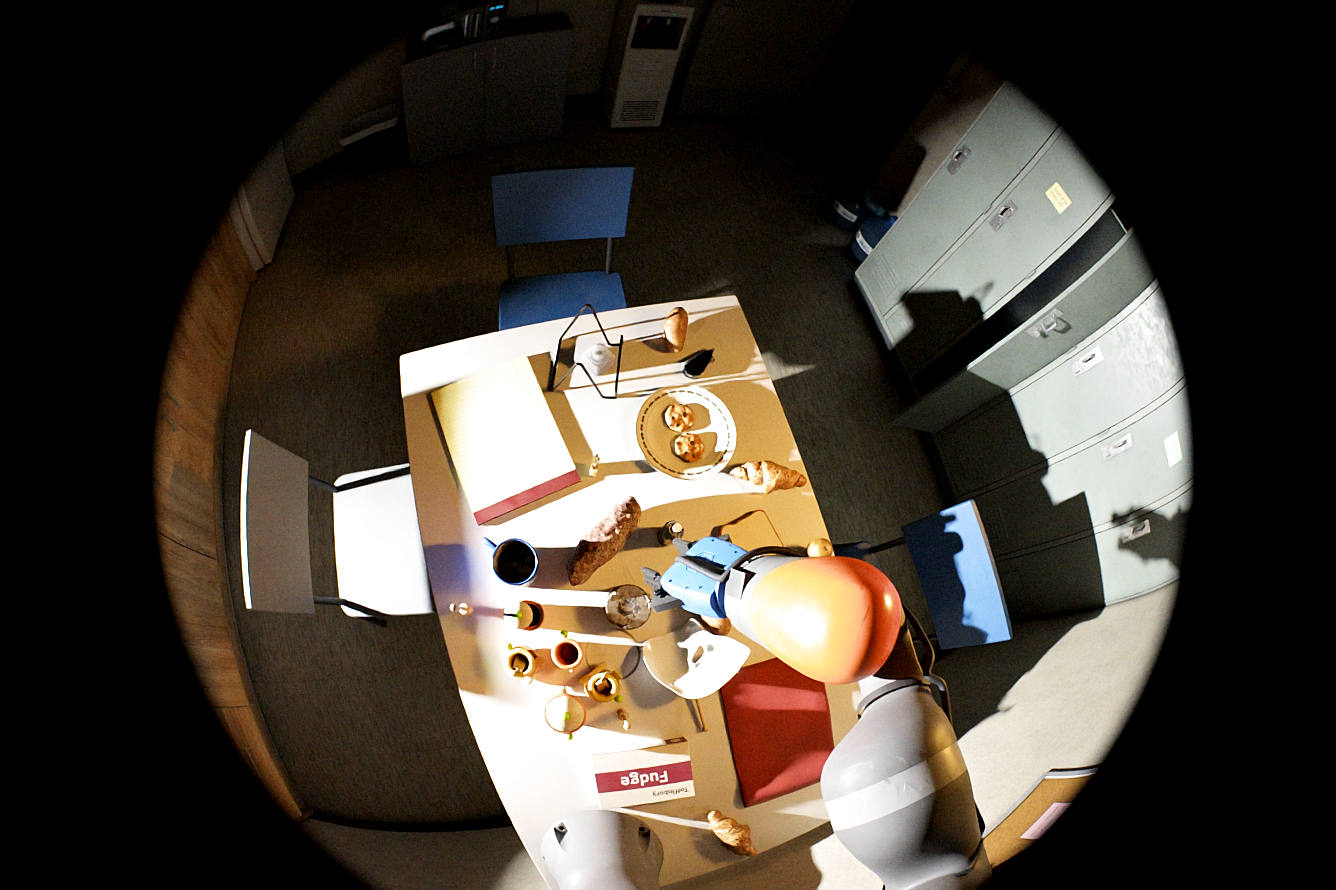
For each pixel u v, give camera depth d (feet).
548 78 5.628
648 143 7.562
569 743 2.528
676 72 7.333
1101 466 3.599
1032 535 4.816
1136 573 3.048
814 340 6.805
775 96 7.888
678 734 2.672
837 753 1.170
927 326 5.905
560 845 2.103
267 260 5.140
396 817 3.752
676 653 2.813
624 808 2.452
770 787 2.600
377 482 3.589
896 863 0.849
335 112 4.770
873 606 1.251
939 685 1.283
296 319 5.253
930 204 5.028
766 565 1.659
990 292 4.655
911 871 0.853
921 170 6.249
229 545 4.157
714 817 2.451
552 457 3.006
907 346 6.409
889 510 6.231
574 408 3.156
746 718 2.761
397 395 5.316
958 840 0.824
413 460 2.829
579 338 3.316
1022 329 3.660
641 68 6.122
